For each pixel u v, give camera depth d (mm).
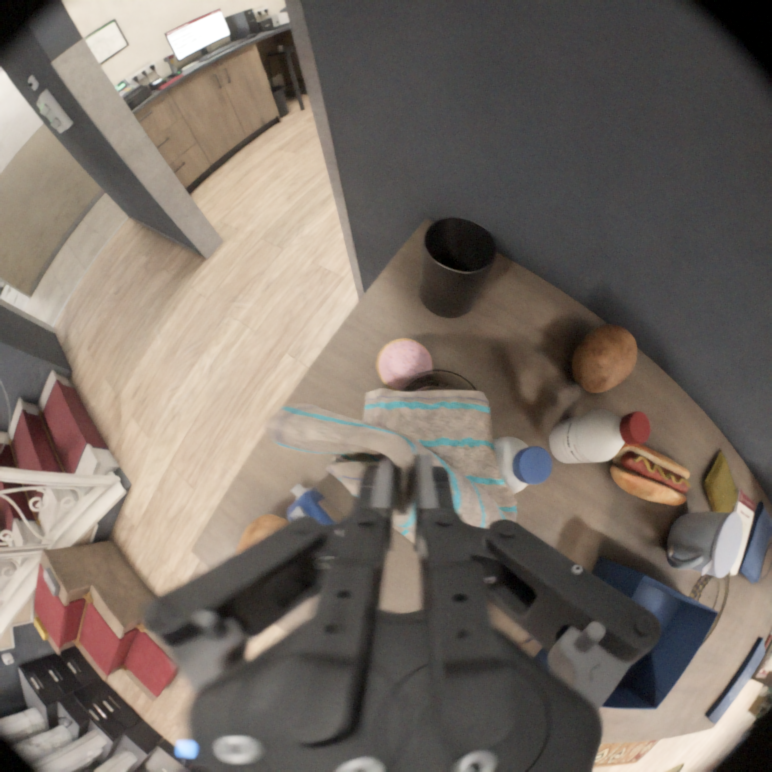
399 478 118
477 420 242
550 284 373
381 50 185
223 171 1815
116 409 1382
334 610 51
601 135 156
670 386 320
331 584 58
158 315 1504
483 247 309
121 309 1564
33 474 689
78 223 2043
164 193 1052
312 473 337
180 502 1227
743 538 222
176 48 877
